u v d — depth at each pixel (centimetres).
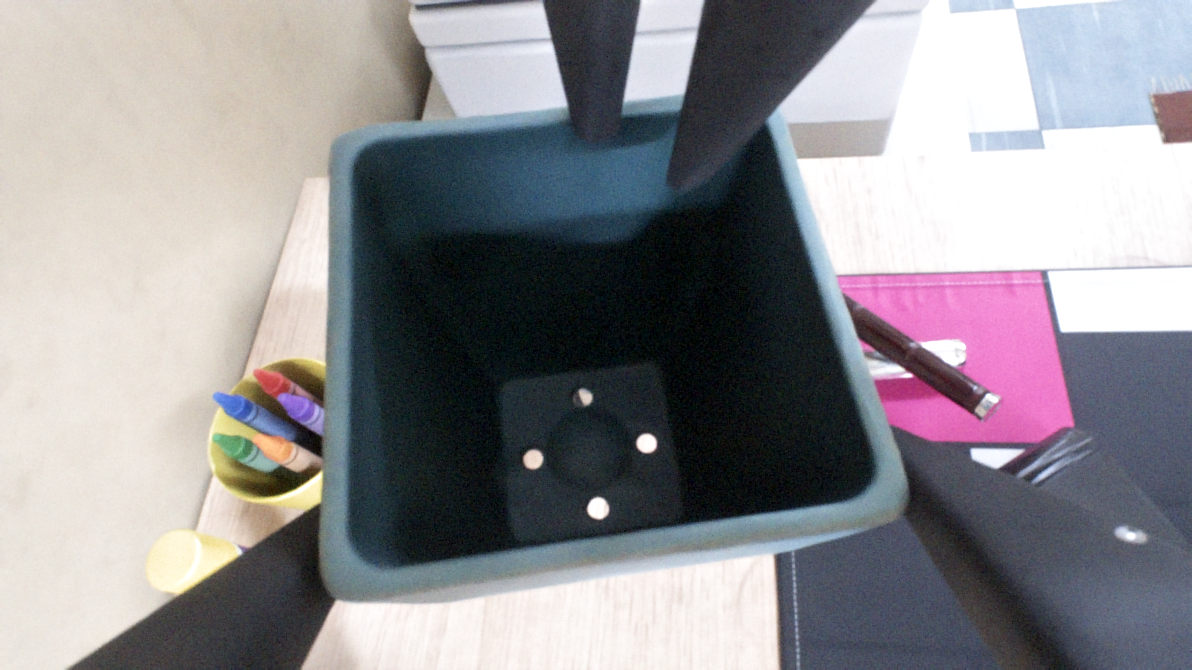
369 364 12.6
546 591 35.3
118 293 37.1
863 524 10.6
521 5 47.2
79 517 35.0
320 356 43.2
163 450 40.1
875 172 42.3
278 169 49.9
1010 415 35.0
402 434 14.0
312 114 53.8
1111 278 37.1
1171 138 122.7
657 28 47.4
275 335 44.4
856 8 8.7
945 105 59.1
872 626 32.1
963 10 142.3
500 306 18.8
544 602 35.1
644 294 19.3
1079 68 132.1
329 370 11.5
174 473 40.9
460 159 14.4
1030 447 32.6
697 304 19.2
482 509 17.9
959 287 38.2
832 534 11.2
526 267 17.8
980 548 8.9
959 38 139.5
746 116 10.2
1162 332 35.5
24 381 32.3
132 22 37.9
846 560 33.5
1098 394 34.8
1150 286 36.6
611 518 18.9
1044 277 37.7
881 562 33.2
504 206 15.8
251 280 47.2
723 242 17.2
